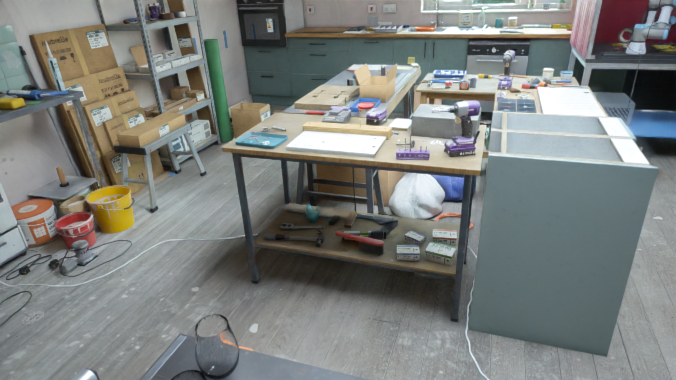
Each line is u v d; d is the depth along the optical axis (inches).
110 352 81.66
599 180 65.83
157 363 39.12
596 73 174.37
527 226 71.95
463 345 79.70
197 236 116.93
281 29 206.77
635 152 68.07
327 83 131.28
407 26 206.29
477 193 132.32
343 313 88.43
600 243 69.22
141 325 87.70
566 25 182.01
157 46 163.14
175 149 157.43
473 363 76.01
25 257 111.32
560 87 113.73
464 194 73.12
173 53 163.97
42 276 103.77
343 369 76.00
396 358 77.67
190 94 166.74
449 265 84.03
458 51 187.13
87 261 107.32
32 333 86.94
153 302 93.80
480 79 140.70
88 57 132.98
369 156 75.82
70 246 111.88
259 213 126.77
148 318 89.43
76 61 129.29
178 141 158.80
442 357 77.47
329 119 91.03
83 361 80.00
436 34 185.53
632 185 64.64
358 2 213.48
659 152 154.28
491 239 74.78
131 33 150.98
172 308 91.86
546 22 192.10
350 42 200.09
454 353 78.16
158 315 90.11
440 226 96.85
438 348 79.33
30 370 78.62
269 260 105.78
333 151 77.64
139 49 145.14
